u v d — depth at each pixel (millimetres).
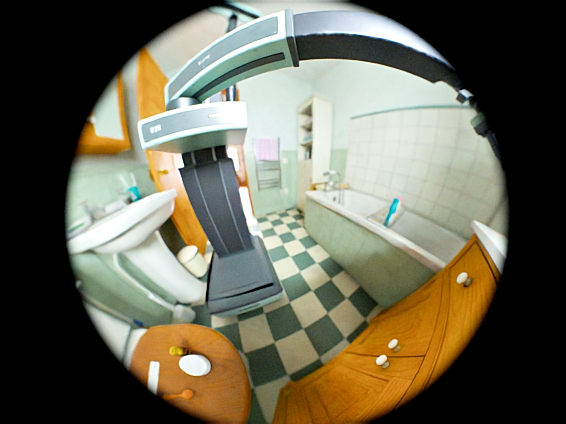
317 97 861
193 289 552
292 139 1463
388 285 430
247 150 1288
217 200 501
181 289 471
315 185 1472
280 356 326
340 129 1070
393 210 461
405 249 337
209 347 146
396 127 526
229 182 490
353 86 639
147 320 203
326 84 885
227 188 499
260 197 1698
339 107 930
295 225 1511
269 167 1529
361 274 627
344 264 784
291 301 629
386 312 321
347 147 1090
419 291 207
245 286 496
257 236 897
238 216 598
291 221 1615
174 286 435
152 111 274
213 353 134
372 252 533
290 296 663
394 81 315
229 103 189
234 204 555
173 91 117
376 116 630
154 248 338
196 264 689
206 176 424
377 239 493
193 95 153
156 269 342
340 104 897
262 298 504
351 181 1194
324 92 984
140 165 385
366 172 973
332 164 1392
